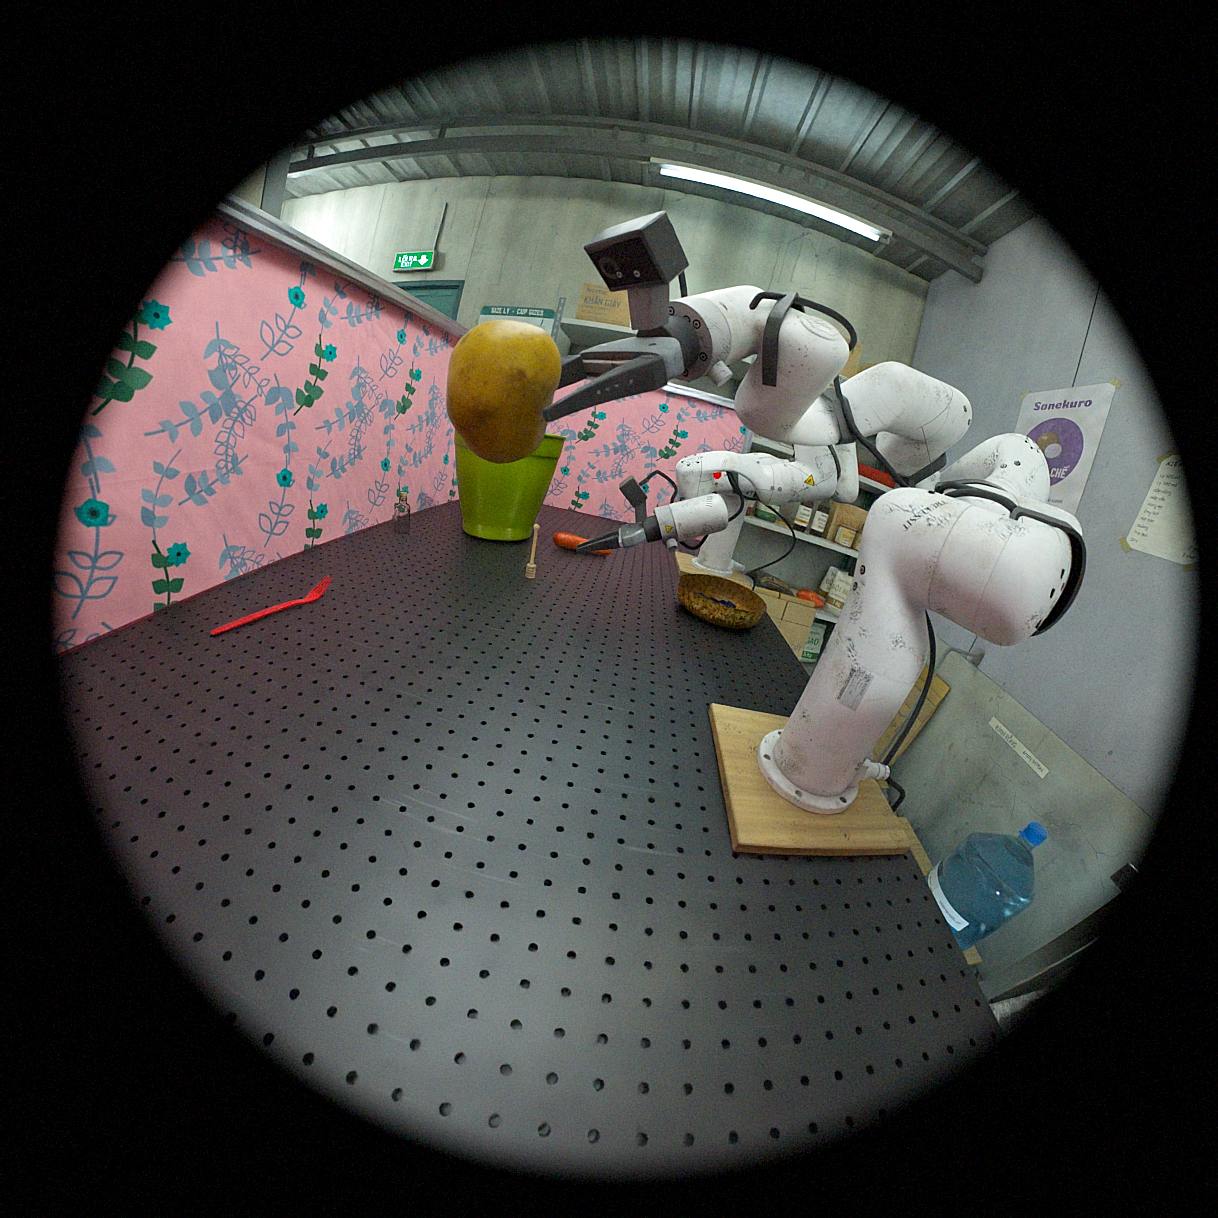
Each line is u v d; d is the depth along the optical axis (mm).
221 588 422
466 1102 97
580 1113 103
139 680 231
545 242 1678
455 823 255
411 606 539
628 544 683
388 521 896
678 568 1038
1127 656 573
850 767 313
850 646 296
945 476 416
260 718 267
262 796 206
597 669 511
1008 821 809
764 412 338
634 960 190
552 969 175
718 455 687
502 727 368
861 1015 155
